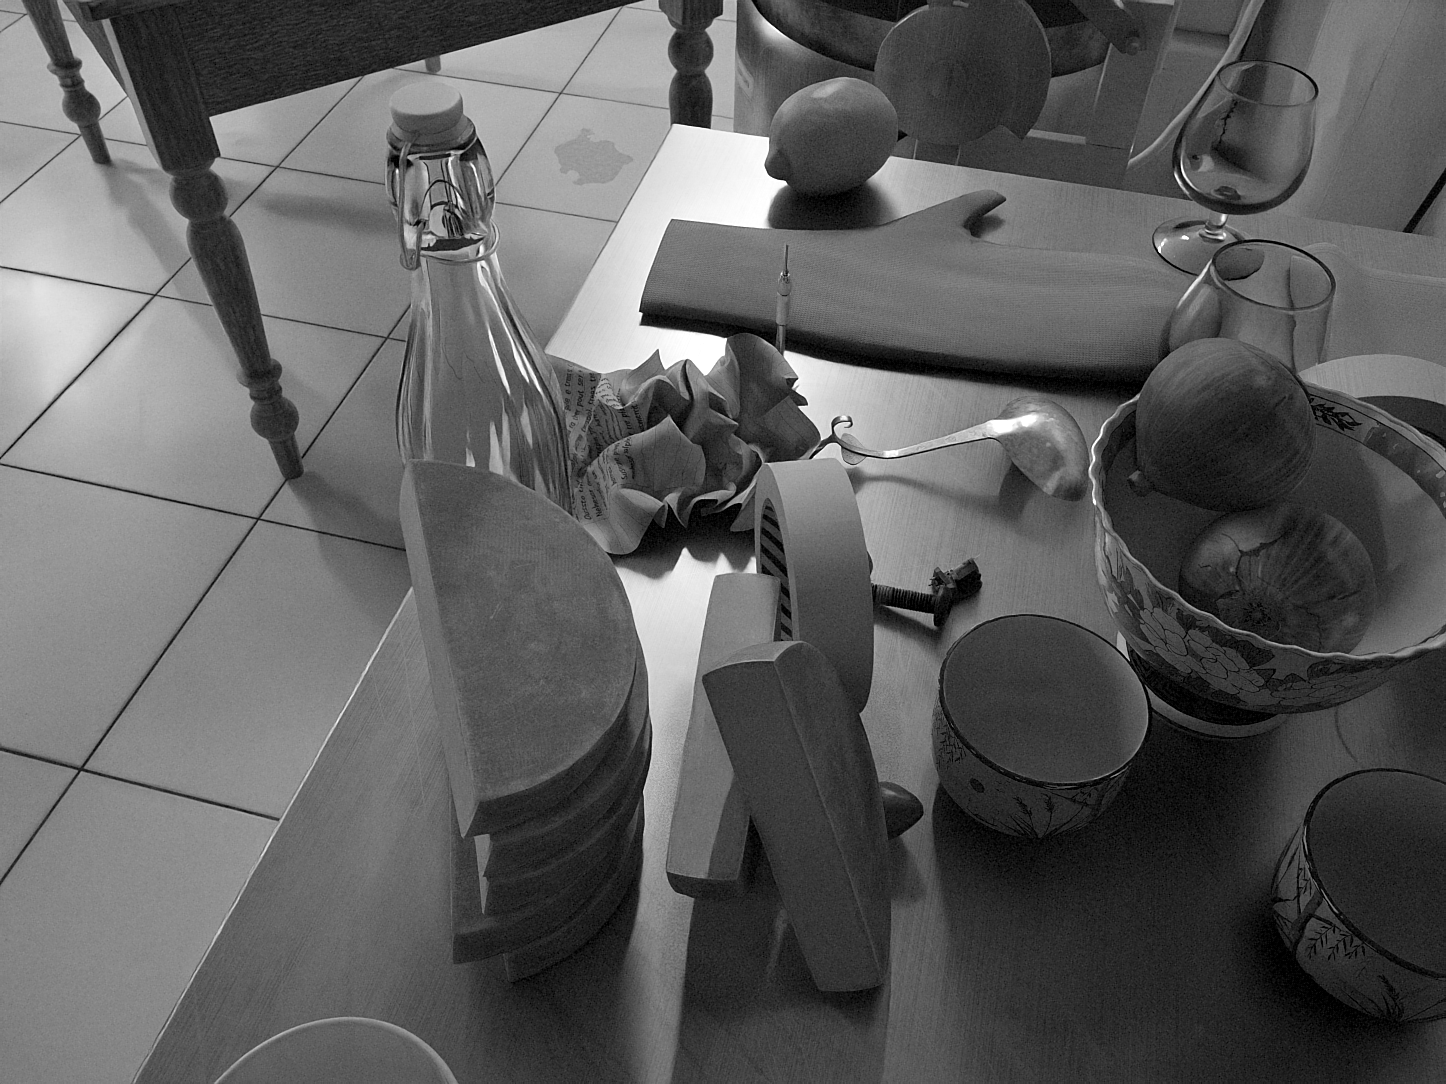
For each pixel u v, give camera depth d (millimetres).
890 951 480
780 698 420
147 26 1347
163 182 2441
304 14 1436
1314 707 483
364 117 2626
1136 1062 454
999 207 838
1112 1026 463
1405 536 522
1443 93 1108
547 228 2357
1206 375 477
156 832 1481
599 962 475
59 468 1895
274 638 1681
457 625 401
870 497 649
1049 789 463
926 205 838
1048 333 719
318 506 1851
